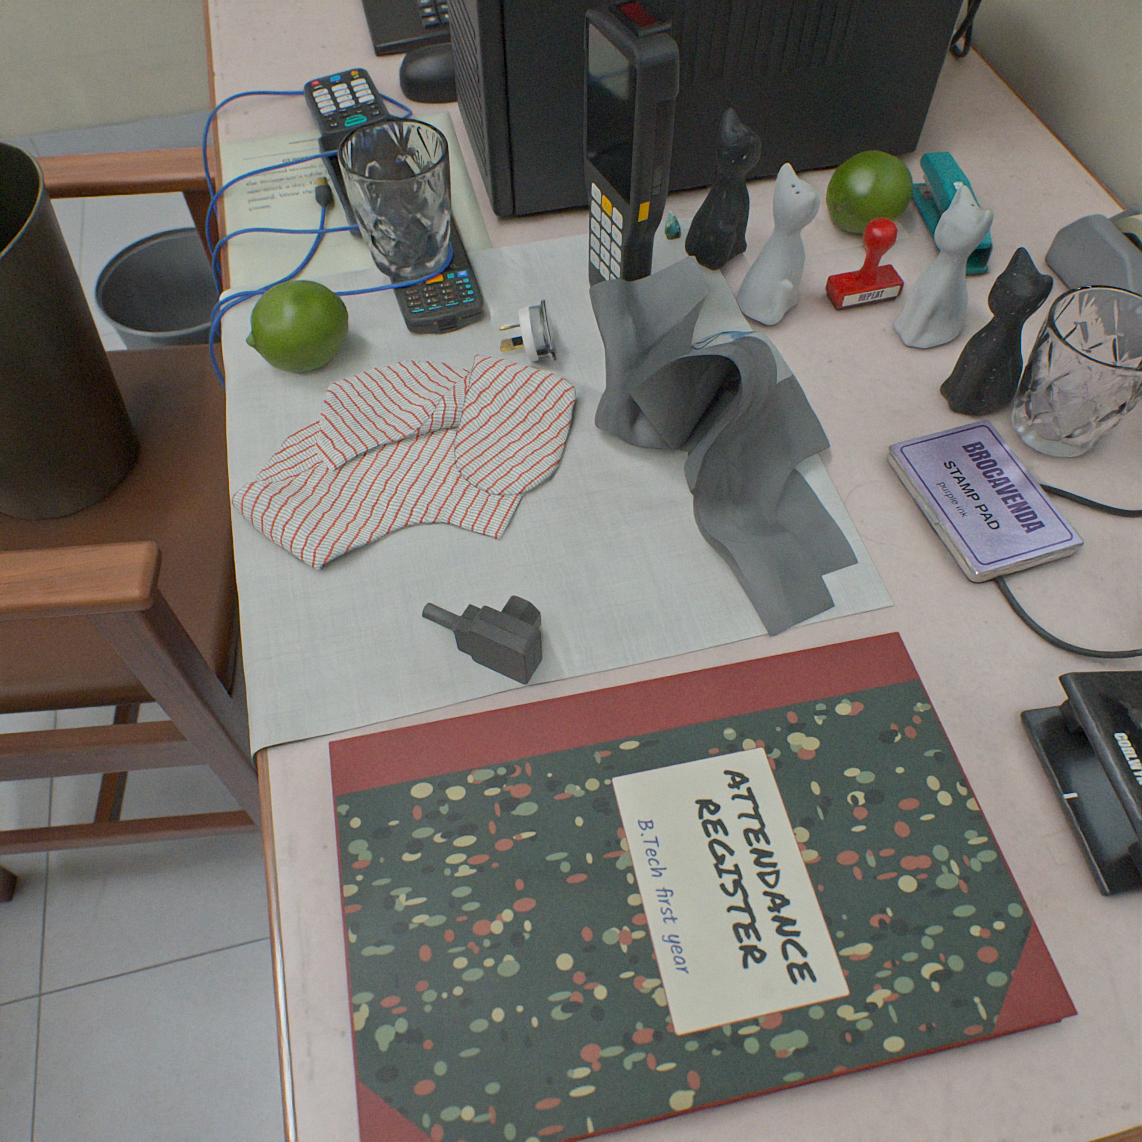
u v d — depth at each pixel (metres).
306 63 0.948
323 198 0.808
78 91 1.996
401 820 0.496
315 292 0.669
